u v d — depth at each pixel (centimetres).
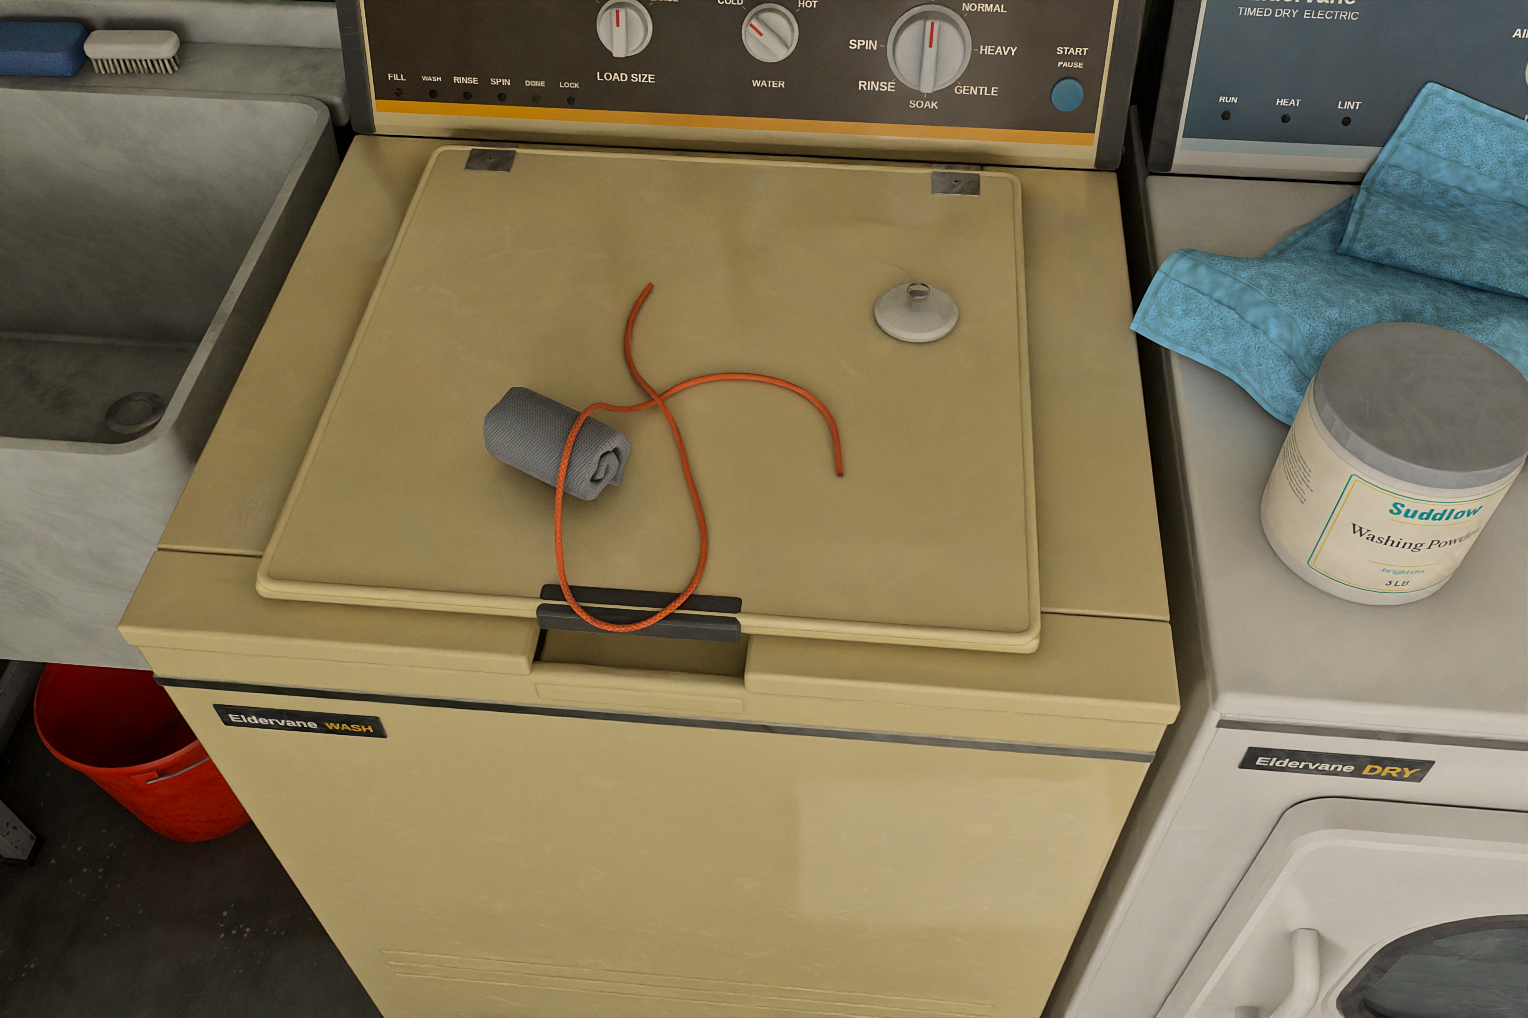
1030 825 97.0
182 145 136.4
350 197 116.1
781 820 100.1
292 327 105.7
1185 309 100.7
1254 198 114.9
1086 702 83.5
